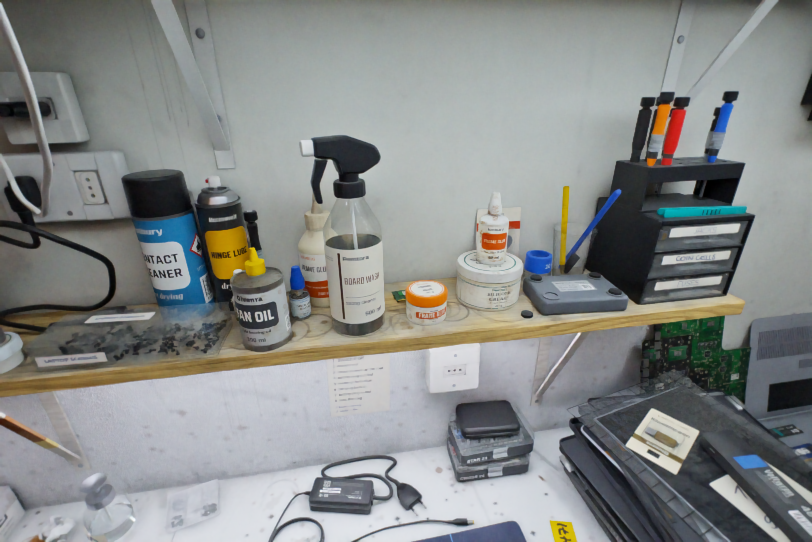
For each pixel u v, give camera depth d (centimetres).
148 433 64.3
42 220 47.0
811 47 57.9
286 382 65.0
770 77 58.7
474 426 67.3
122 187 47.2
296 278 49.2
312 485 69.8
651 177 50.4
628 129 58.0
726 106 50.1
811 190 68.4
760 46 56.5
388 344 47.5
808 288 78.0
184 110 47.2
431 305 48.6
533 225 61.6
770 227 70.1
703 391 68.4
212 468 69.5
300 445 71.0
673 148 50.5
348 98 49.8
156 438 65.0
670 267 55.6
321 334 48.2
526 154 56.8
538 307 52.5
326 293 53.0
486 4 48.3
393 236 58.3
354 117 50.8
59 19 41.9
